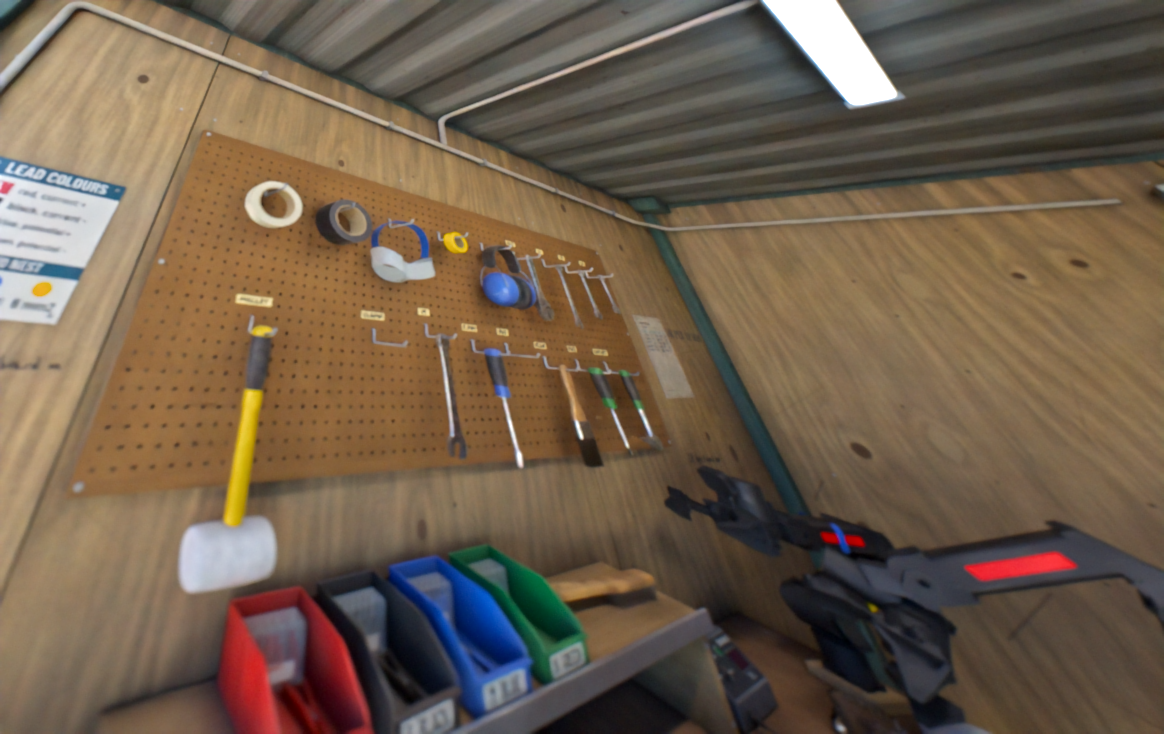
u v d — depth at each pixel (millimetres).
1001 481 974
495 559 618
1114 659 813
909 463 1075
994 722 869
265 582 484
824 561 677
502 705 425
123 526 446
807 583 663
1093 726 802
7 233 528
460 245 911
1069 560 556
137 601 422
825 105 1008
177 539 463
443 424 702
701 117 1106
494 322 906
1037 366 1001
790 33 751
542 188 1427
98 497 447
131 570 432
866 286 1260
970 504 990
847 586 655
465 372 787
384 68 1098
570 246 1274
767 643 769
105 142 667
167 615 428
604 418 931
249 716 365
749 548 989
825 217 1394
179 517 474
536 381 877
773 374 1328
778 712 619
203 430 515
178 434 499
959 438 1037
